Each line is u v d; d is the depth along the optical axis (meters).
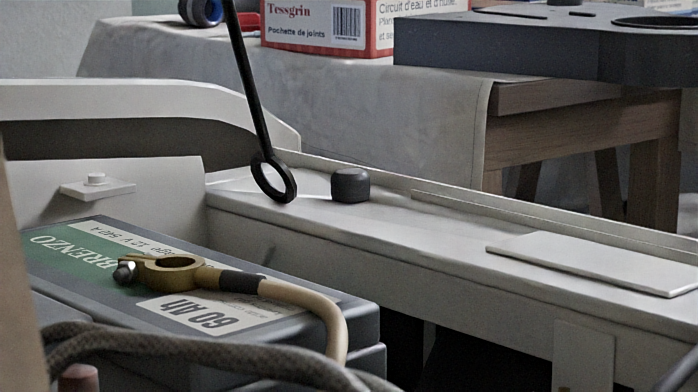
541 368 0.758
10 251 0.285
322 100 1.316
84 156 0.949
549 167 2.221
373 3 1.316
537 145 1.257
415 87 1.218
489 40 1.226
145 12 2.754
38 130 0.920
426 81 1.210
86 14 2.659
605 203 1.762
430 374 0.789
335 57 1.346
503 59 1.222
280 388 0.576
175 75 1.539
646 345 0.618
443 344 0.810
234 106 0.931
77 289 0.634
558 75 1.196
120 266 0.642
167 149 0.978
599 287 0.654
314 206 0.822
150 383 0.568
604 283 0.660
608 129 1.321
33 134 0.918
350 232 0.763
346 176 0.826
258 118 0.792
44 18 2.596
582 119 1.293
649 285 0.645
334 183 0.830
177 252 0.698
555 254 0.700
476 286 0.694
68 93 0.838
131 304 0.611
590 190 1.767
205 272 0.628
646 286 0.644
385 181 0.875
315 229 0.784
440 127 1.198
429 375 0.790
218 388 0.554
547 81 1.190
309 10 1.364
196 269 0.631
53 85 0.830
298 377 0.343
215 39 1.472
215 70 1.464
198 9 1.606
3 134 0.902
